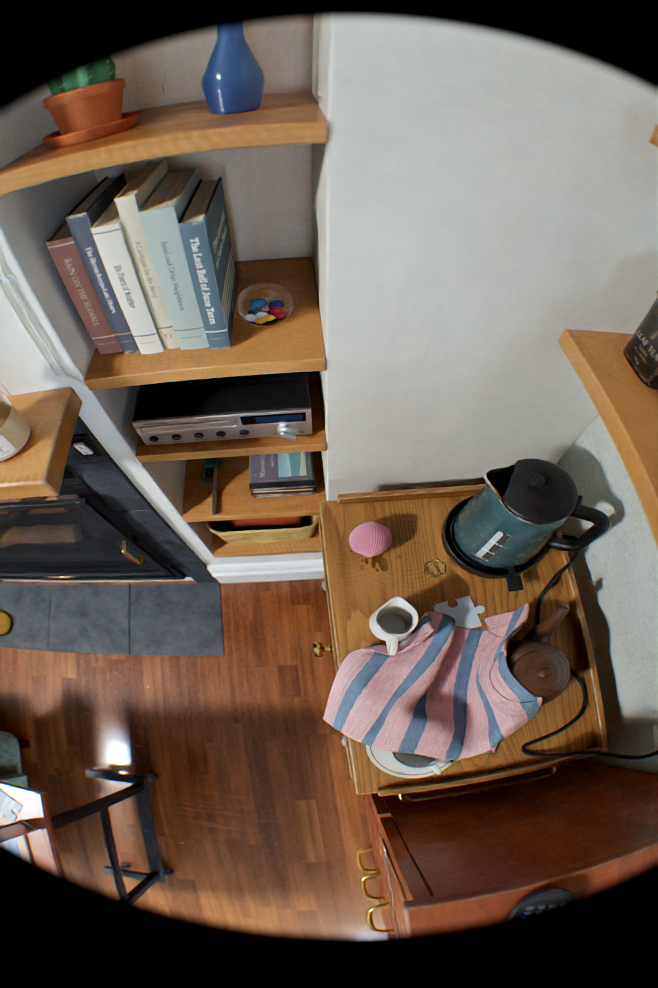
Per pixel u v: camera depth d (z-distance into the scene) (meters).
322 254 0.476
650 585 0.628
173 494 0.958
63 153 0.267
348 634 0.733
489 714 0.594
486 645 0.719
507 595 0.772
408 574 0.792
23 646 1.335
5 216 0.315
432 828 0.475
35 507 0.803
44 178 0.274
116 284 0.458
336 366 0.593
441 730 0.582
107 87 0.242
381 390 0.650
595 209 0.365
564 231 0.397
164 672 1.342
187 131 0.269
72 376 0.543
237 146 0.289
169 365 0.564
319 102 0.329
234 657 1.387
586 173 0.322
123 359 0.571
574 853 0.294
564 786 0.562
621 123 0.257
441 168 0.329
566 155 0.304
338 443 0.775
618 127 0.262
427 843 0.415
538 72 0.217
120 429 0.685
